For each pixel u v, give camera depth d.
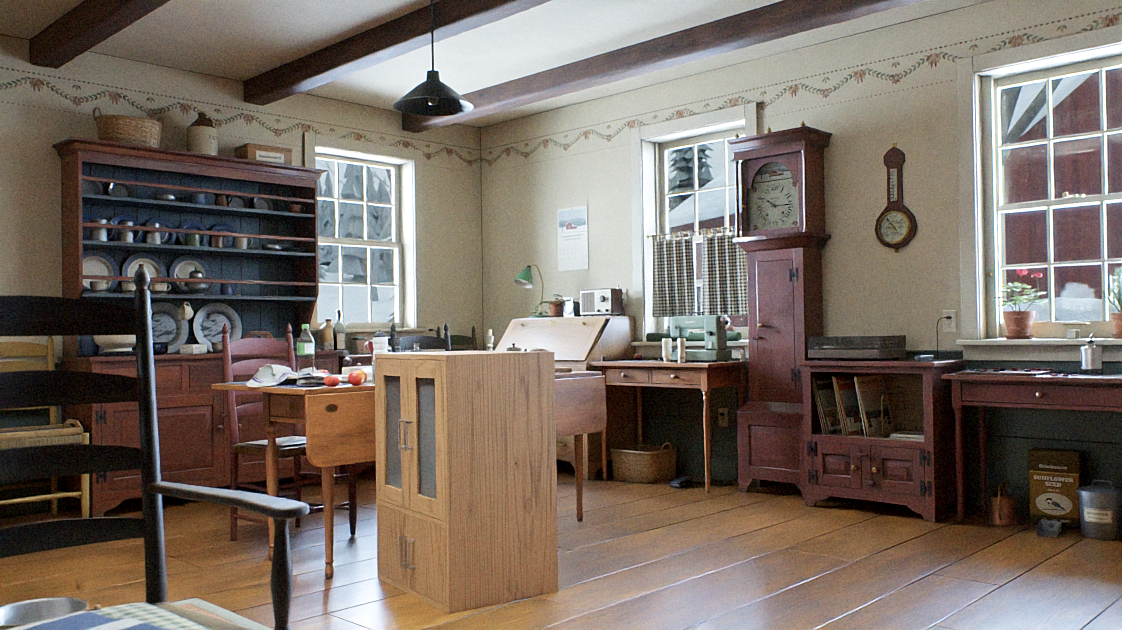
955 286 4.917
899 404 5.083
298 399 3.782
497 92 6.249
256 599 3.385
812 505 4.985
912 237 5.061
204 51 5.440
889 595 3.314
